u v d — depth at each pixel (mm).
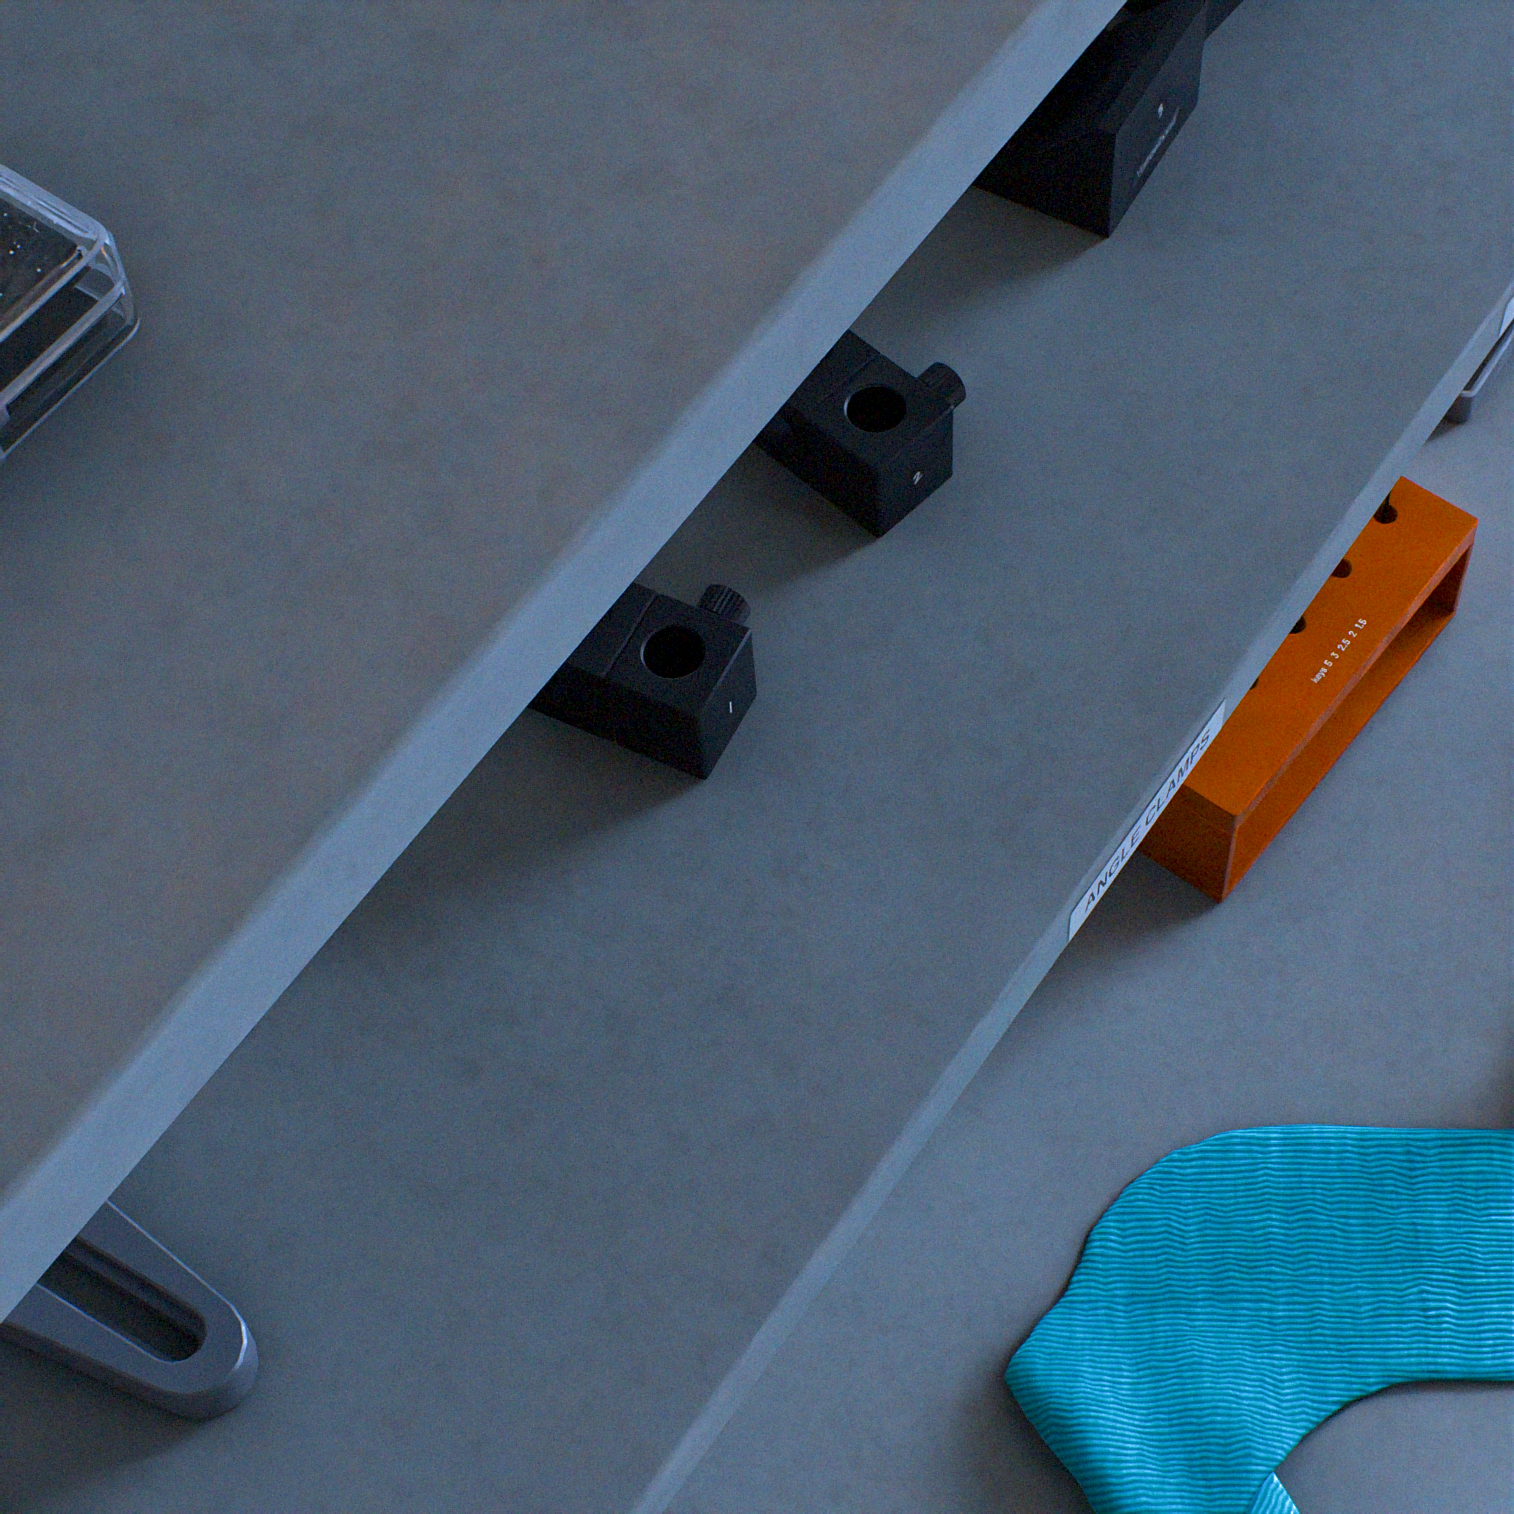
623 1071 607
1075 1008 1057
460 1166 597
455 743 339
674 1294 581
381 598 339
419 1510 560
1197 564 666
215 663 335
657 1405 569
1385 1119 1029
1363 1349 982
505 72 382
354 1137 602
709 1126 599
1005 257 716
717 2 386
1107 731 644
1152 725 644
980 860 629
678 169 371
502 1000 617
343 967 622
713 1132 599
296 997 619
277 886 320
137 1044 311
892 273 382
